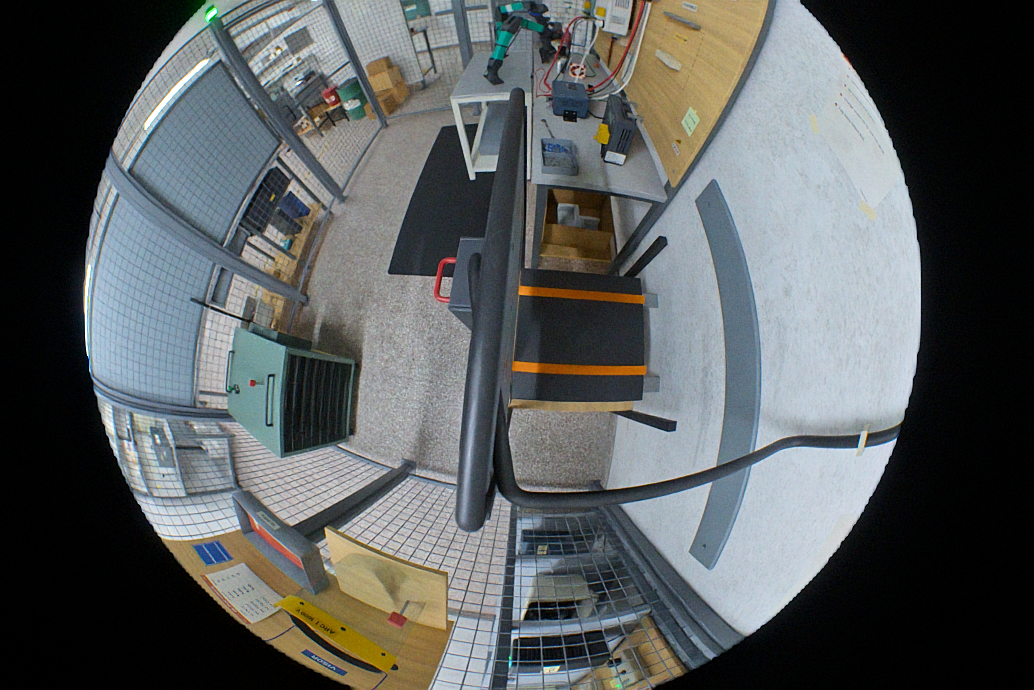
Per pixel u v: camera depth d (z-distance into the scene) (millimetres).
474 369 173
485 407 164
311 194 1511
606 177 728
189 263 516
